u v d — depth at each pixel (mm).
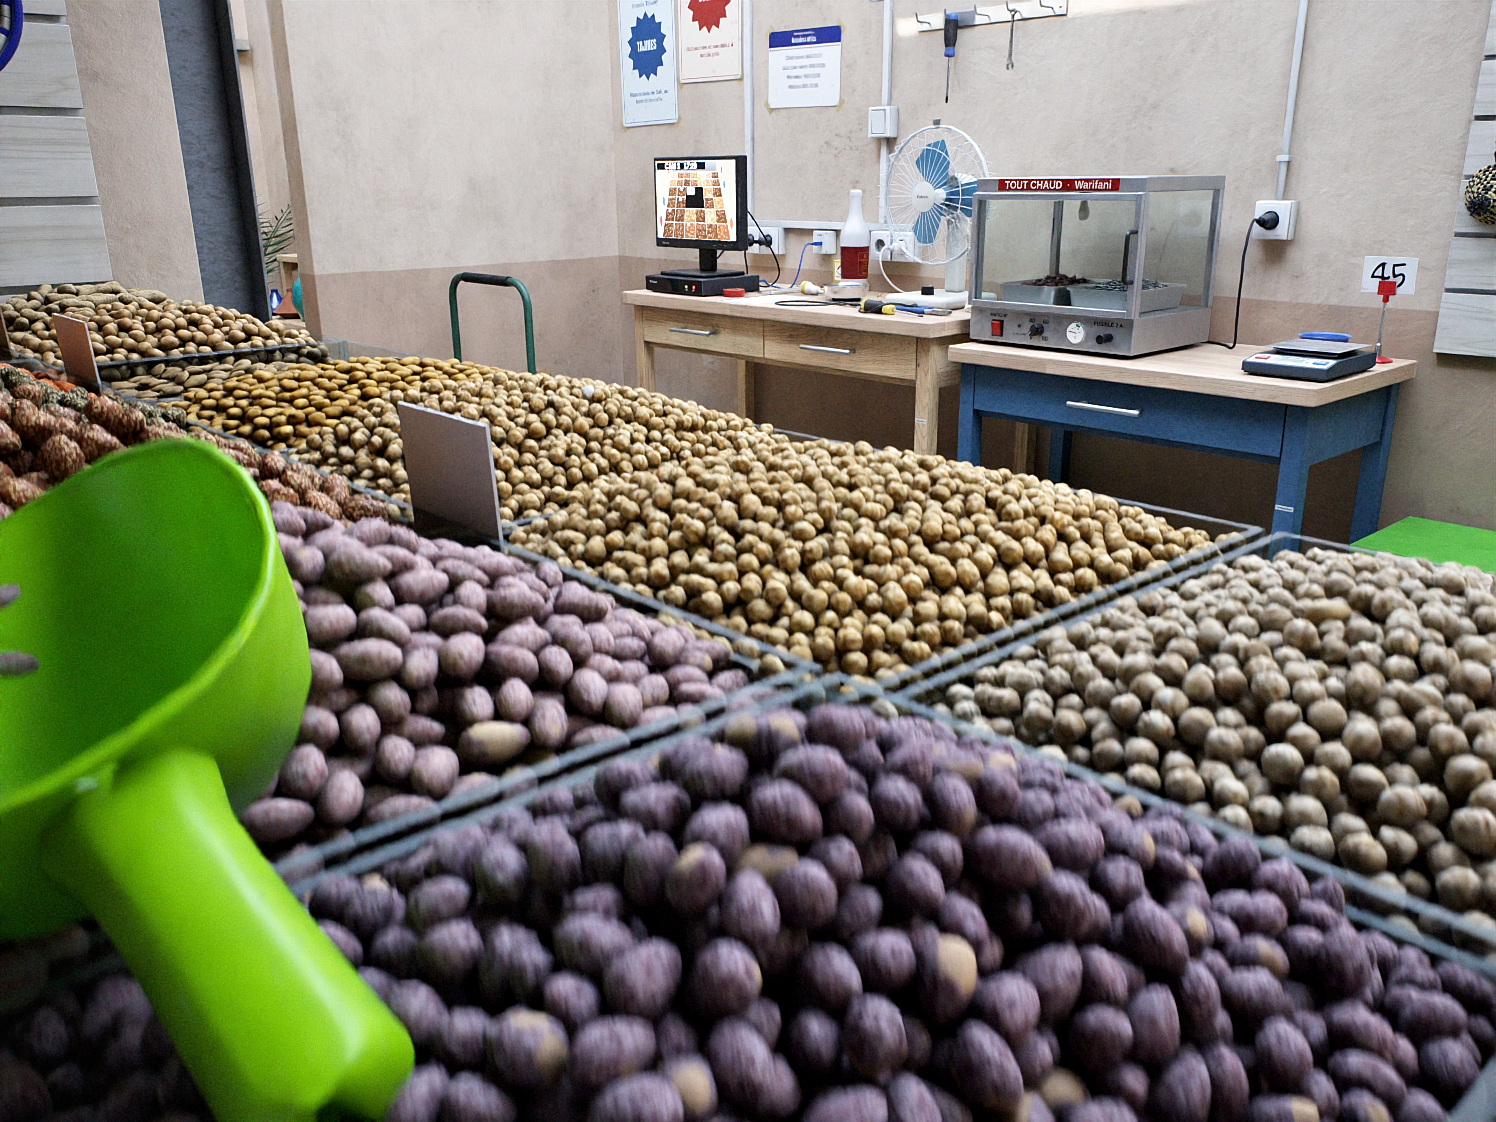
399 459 663
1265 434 2304
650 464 674
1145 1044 186
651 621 419
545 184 4146
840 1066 174
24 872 195
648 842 181
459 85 3861
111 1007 205
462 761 325
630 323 4445
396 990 171
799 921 176
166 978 165
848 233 3353
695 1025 174
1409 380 2520
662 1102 148
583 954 170
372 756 320
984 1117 180
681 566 483
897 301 3110
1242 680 343
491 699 342
